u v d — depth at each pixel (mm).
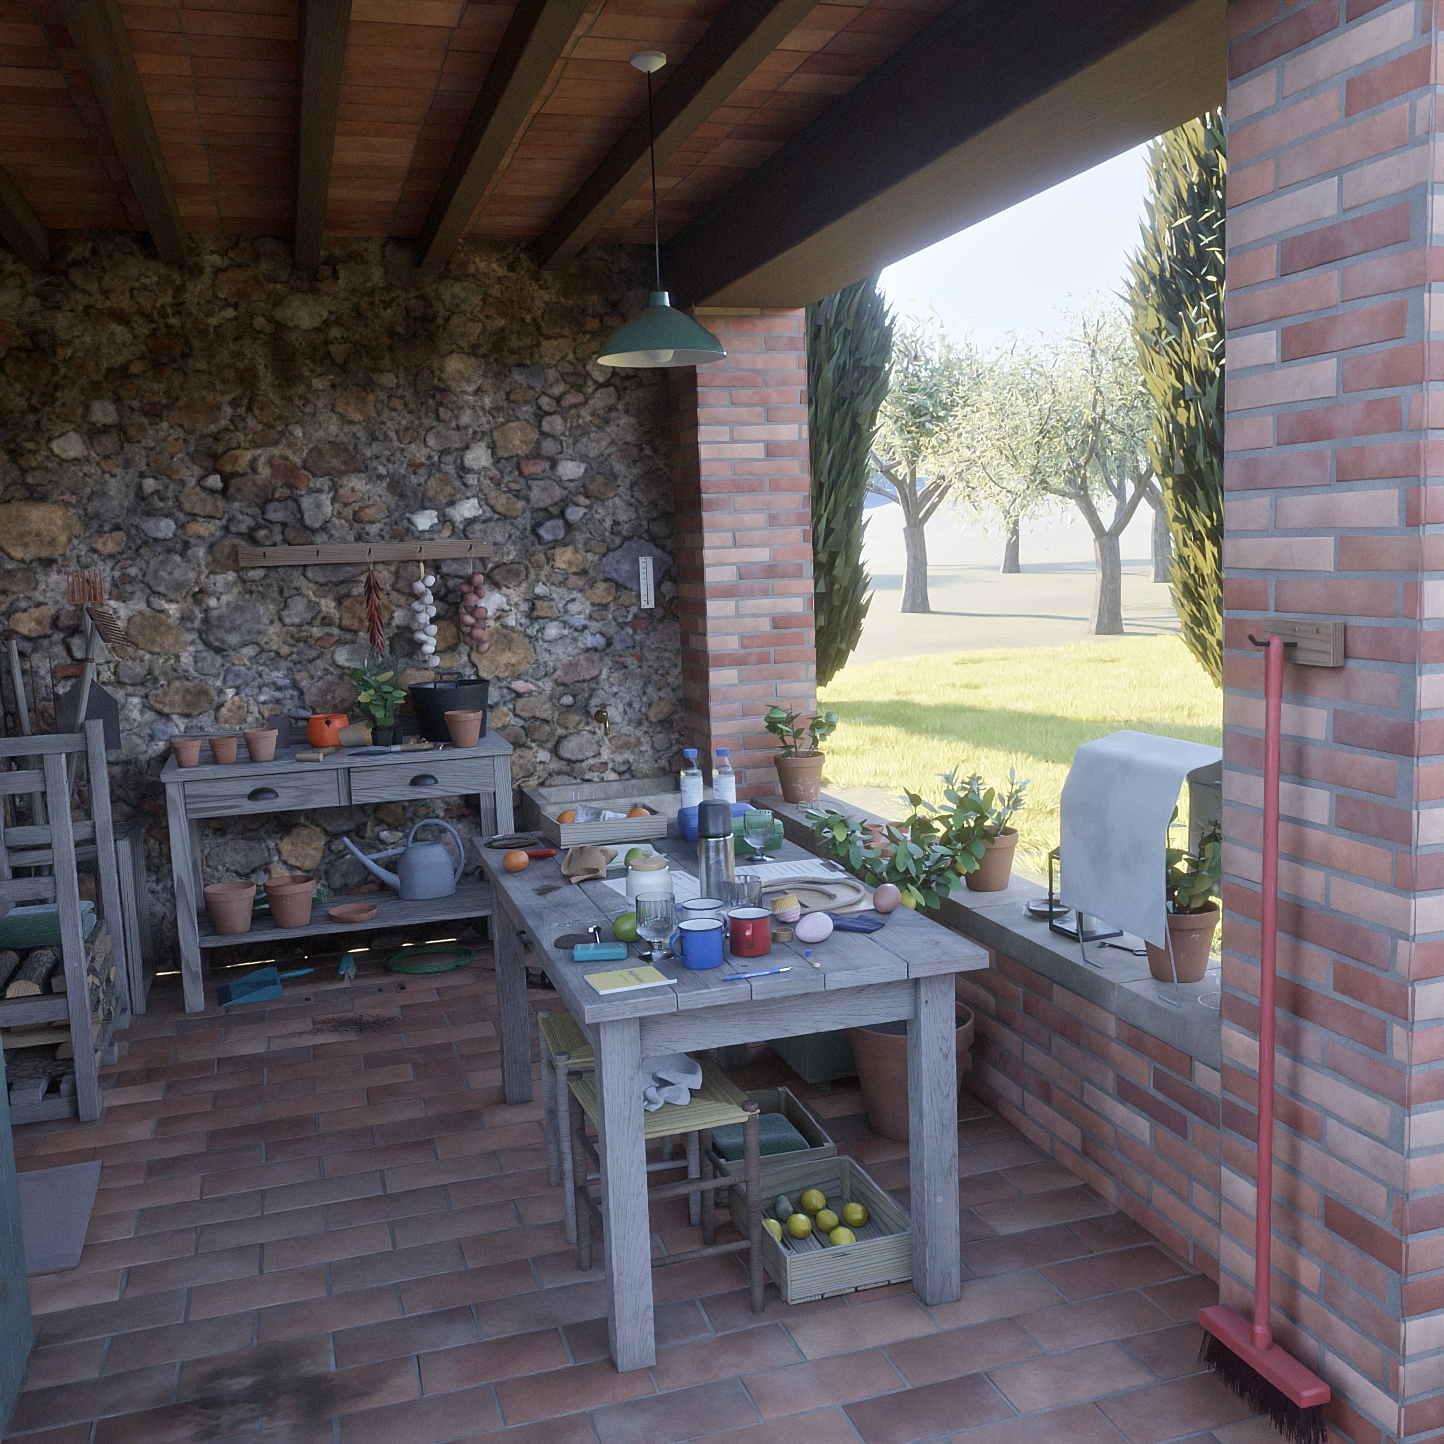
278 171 4373
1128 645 16259
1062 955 3357
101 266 5056
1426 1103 2131
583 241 5021
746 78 3667
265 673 5388
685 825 3956
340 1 2766
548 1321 2861
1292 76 2188
